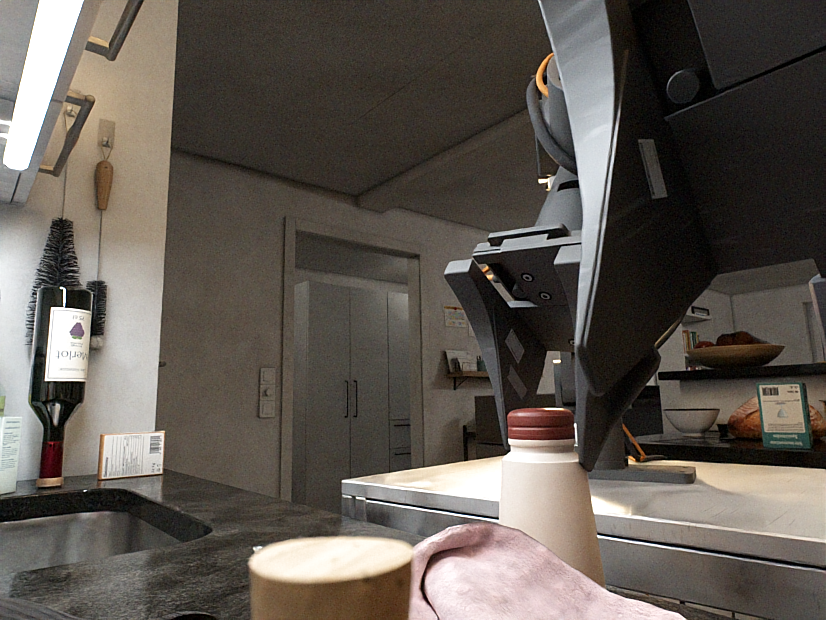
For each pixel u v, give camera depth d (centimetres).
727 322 721.5
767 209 15.3
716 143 15.6
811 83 13.6
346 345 496.2
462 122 267.3
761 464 122.6
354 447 486.9
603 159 13.7
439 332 391.5
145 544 71.3
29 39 52.8
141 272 107.5
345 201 354.8
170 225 282.2
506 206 384.6
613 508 44.1
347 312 501.8
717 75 14.9
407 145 290.1
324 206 343.9
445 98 245.8
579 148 14.6
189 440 273.7
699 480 57.9
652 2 17.0
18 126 64.5
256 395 298.9
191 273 285.6
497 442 202.2
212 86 233.0
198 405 278.7
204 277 289.7
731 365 182.1
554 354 473.9
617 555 41.8
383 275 586.5
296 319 490.6
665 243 14.6
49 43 49.8
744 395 175.1
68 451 95.8
